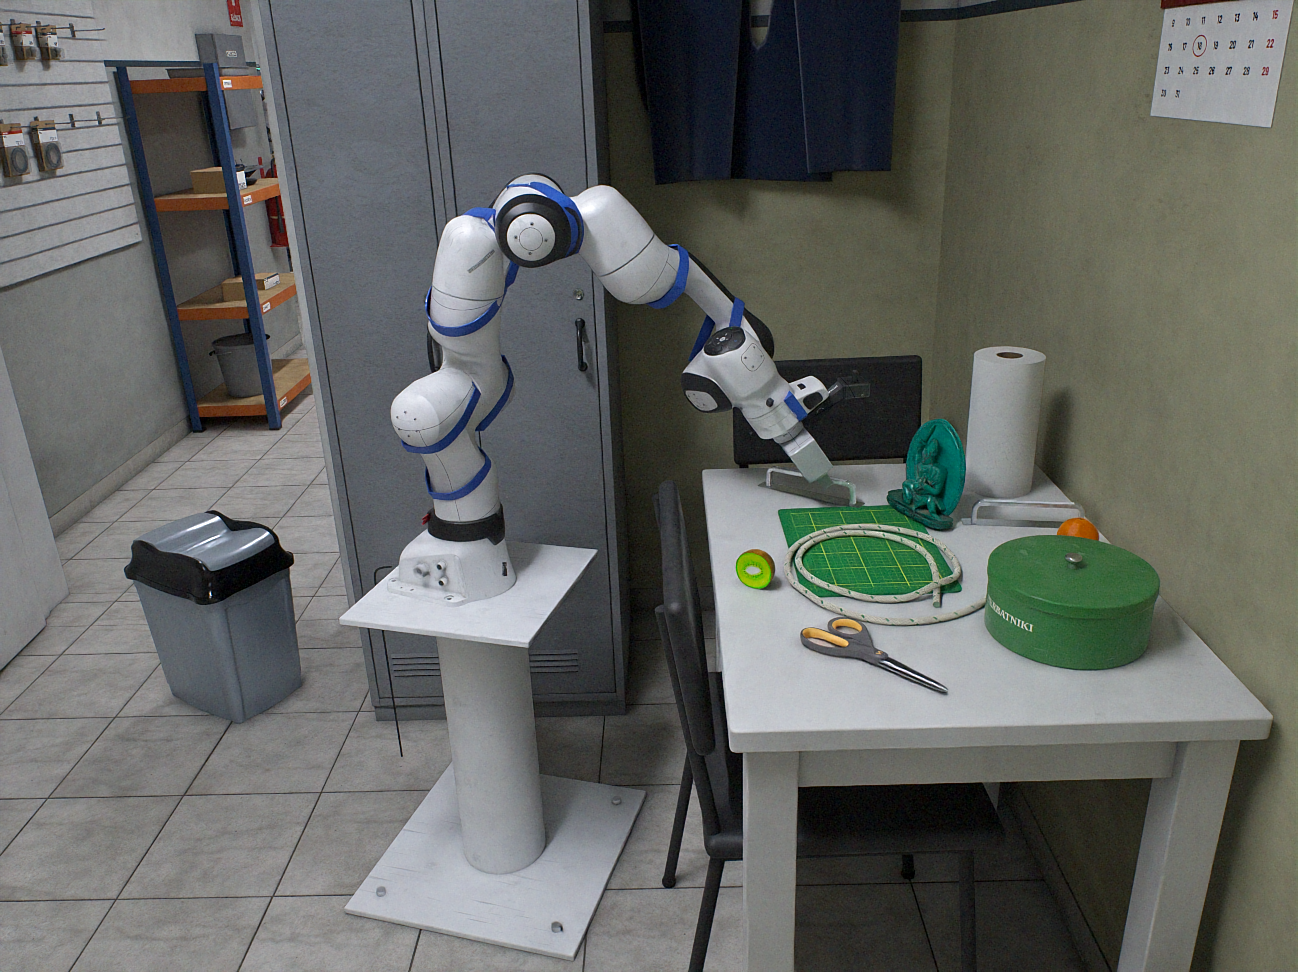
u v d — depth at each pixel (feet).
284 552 8.062
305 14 6.097
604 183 7.137
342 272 6.674
